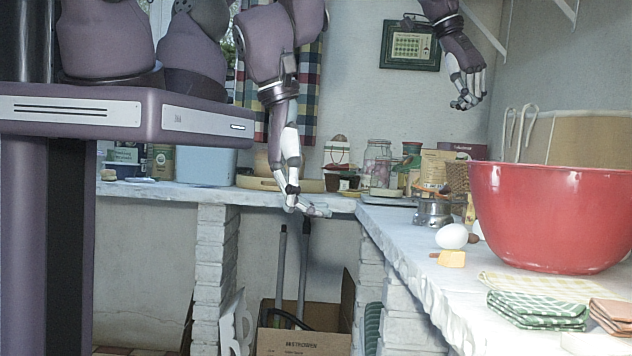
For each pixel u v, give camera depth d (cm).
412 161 255.0
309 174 307.9
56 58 129.0
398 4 293.0
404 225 163.2
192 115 115.0
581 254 98.9
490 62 294.2
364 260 237.7
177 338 325.4
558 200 95.7
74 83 107.5
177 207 314.7
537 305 69.8
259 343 258.0
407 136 302.0
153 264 320.1
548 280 90.3
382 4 293.4
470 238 134.3
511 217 100.8
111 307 325.1
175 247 317.9
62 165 133.7
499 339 62.2
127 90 104.5
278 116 106.4
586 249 98.4
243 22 102.8
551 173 94.9
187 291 321.1
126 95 104.4
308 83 289.1
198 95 132.2
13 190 124.8
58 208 134.2
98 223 318.7
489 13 290.9
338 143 295.1
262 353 258.7
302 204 108.5
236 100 299.5
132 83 107.7
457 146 290.5
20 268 127.6
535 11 244.3
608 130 147.0
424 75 297.1
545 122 152.0
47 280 133.7
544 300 72.6
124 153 283.6
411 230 152.8
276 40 103.8
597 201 94.6
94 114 106.4
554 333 65.7
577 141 147.0
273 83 105.4
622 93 170.1
